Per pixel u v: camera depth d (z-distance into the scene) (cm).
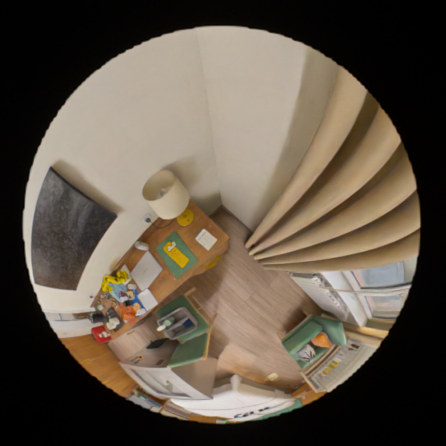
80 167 23.5
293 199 36.7
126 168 46.9
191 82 30.7
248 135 53.4
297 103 22.2
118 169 43.2
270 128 40.9
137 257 91.7
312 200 30.1
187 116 49.2
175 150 63.3
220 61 17.8
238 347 115.8
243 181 93.2
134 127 34.2
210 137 74.0
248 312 135.2
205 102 47.2
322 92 11.2
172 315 97.1
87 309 61.2
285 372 78.7
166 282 84.2
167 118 42.7
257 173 73.5
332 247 32.3
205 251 90.7
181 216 98.6
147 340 118.2
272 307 134.3
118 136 31.2
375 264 13.7
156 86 23.2
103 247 61.7
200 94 40.5
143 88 20.1
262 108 34.2
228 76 25.8
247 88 28.4
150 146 49.1
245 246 154.2
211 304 142.1
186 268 86.7
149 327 128.5
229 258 161.1
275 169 59.1
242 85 28.0
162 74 18.5
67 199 21.3
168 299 145.8
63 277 25.1
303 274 109.5
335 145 13.6
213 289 148.9
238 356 108.9
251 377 85.3
